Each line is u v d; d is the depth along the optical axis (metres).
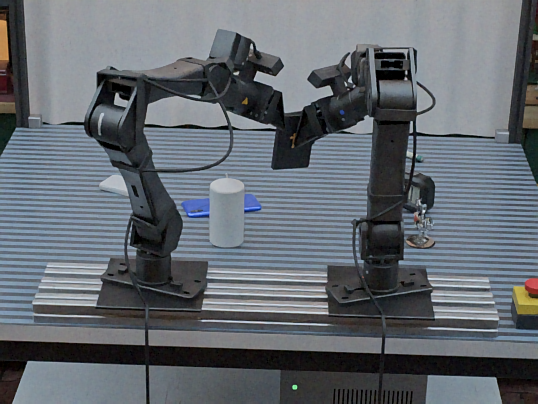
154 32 3.151
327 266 2.480
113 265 2.442
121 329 2.343
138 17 3.135
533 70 3.525
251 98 2.465
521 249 2.667
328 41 3.140
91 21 3.135
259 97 2.480
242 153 3.094
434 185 2.788
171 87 2.242
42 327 2.345
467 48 3.148
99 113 2.155
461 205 2.856
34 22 3.145
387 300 2.365
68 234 2.682
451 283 2.442
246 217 2.775
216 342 2.348
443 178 2.987
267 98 2.467
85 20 3.140
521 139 3.411
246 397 3.269
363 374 2.849
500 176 3.006
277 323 2.342
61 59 3.177
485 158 3.101
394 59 2.244
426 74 3.178
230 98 2.429
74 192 2.870
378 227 2.332
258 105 2.477
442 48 3.139
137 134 2.171
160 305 2.329
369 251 2.369
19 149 3.085
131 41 3.161
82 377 3.335
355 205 2.843
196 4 3.123
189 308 2.321
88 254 2.602
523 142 3.415
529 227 2.763
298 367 2.377
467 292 2.412
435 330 2.338
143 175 2.234
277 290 2.408
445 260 2.615
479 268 2.587
